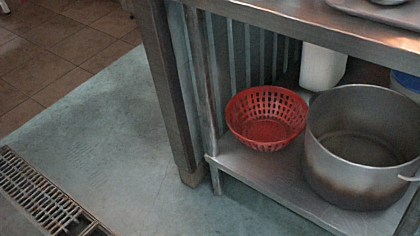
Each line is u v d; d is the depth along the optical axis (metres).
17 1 2.639
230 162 1.162
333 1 0.629
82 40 2.182
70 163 1.521
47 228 1.324
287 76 1.425
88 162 1.515
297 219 1.246
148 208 1.334
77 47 2.134
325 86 1.303
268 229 1.231
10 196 1.435
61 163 1.526
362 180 0.897
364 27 0.581
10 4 2.616
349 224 0.979
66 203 1.387
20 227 1.332
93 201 1.379
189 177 1.324
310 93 1.346
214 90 1.212
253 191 1.340
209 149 1.155
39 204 1.504
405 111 1.023
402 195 0.990
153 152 1.518
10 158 1.587
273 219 1.255
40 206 1.389
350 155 1.130
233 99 1.219
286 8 0.645
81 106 1.765
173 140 1.217
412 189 1.033
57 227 1.328
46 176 1.484
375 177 0.880
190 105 1.138
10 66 2.065
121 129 1.630
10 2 2.639
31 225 1.333
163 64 0.969
